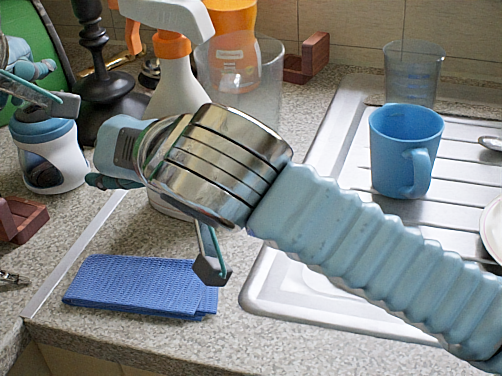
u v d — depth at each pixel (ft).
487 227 2.197
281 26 3.268
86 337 1.964
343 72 3.217
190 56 3.447
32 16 2.957
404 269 1.349
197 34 1.877
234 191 1.280
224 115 1.294
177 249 2.258
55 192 2.502
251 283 2.094
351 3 3.071
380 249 1.333
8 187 2.599
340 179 2.546
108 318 2.018
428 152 2.263
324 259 1.325
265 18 3.265
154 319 2.007
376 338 1.899
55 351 2.198
